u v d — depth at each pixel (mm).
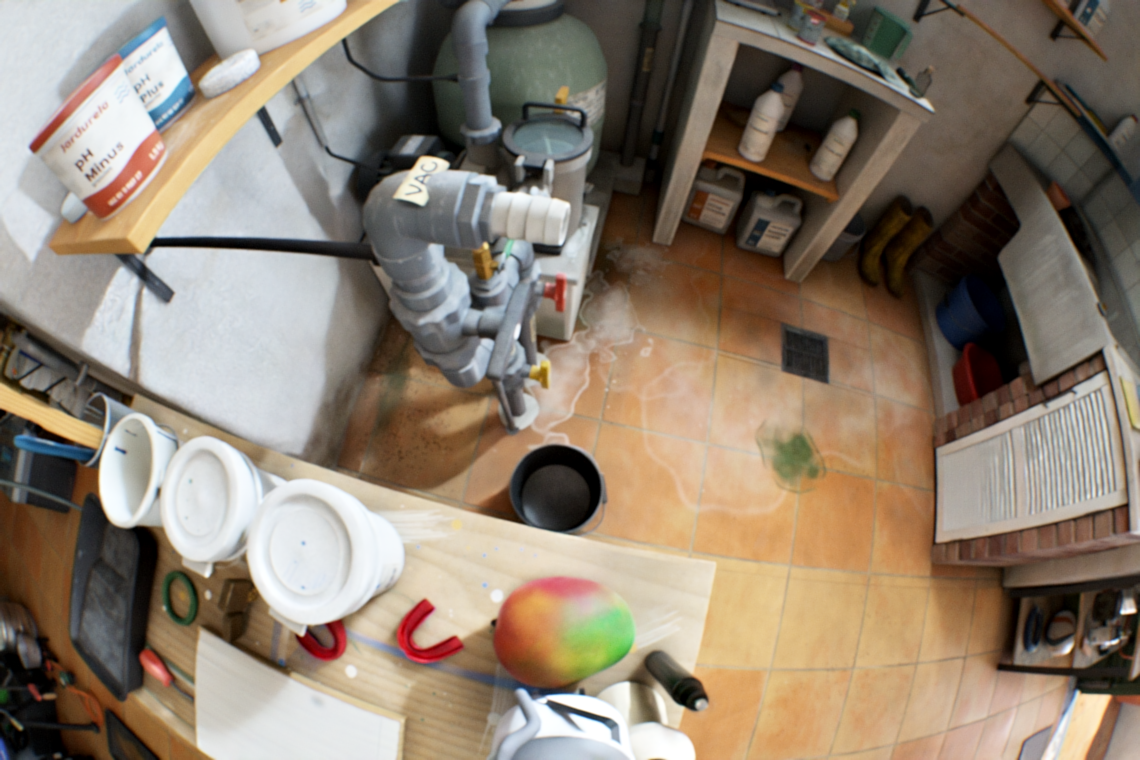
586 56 821
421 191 273
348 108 754
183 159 227
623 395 1267
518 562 396
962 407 1137
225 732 279
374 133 900
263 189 616
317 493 286
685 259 1454
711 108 901
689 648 373
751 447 1232
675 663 316
